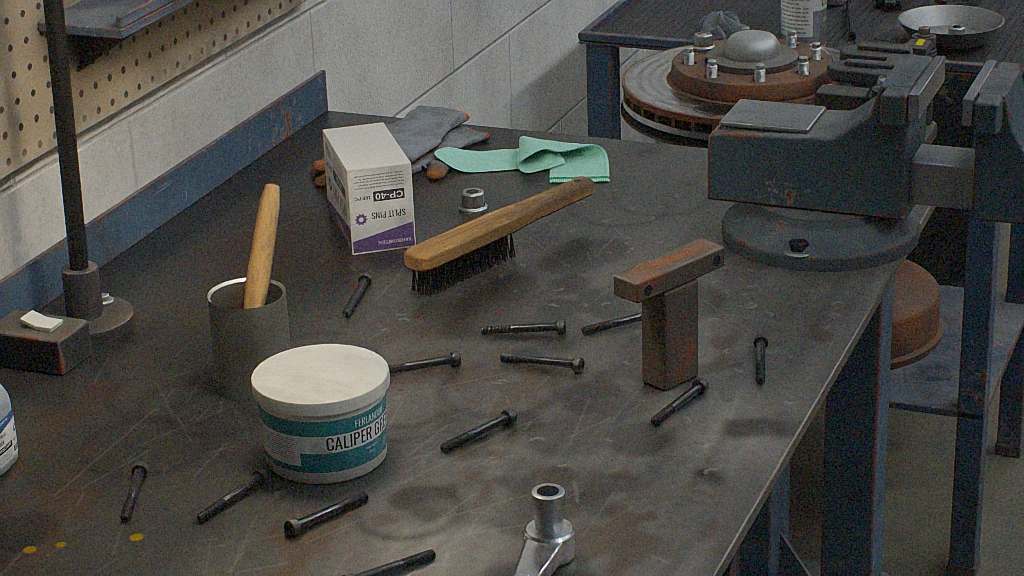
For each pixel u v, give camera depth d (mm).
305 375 1654
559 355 1848
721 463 1655
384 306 1959
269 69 2400
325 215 2179
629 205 2174
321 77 2468
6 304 1927
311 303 1971
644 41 3018
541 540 1511
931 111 2771
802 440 3593
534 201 2073
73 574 1534
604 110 3091
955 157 1997
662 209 2161
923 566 3203
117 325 1911
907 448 3553
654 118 2657
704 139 2602
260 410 1650
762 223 2041
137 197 2118
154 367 1854
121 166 2131
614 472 1647
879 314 2229
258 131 2339
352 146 2104
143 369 1851
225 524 1594
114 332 1909
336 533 1575
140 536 1581
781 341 1858
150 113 2171
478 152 2332
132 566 1541
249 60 2354
